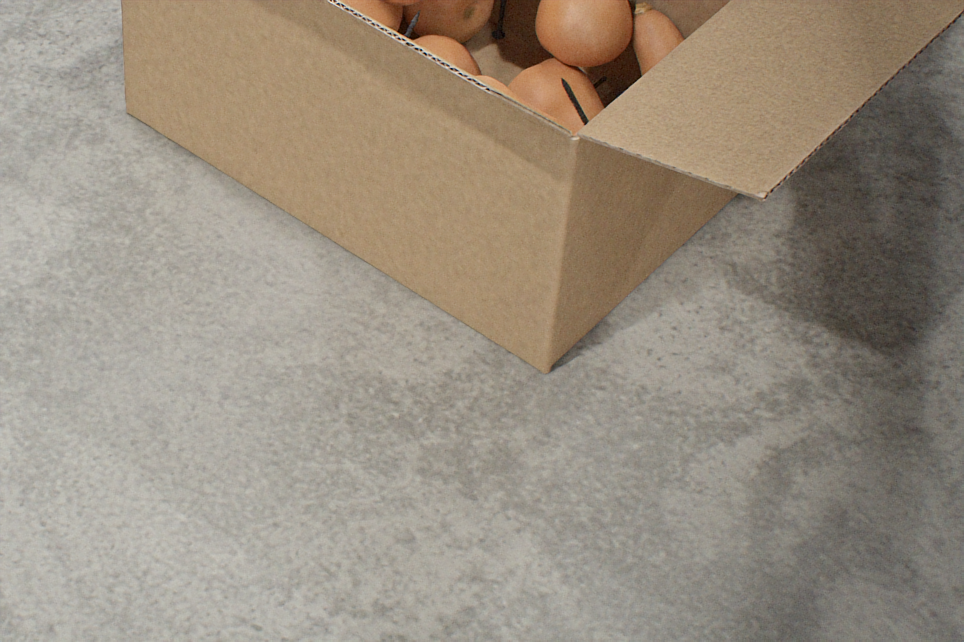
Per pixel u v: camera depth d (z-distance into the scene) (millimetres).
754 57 1621
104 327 1775
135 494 1674
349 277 1806
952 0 1634
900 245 1823
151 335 1769
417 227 1750
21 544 1646
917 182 1867
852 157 1885
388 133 1715
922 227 1835
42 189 1868
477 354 1755
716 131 1567
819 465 1686
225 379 1741
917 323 1772
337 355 1756
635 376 1741
